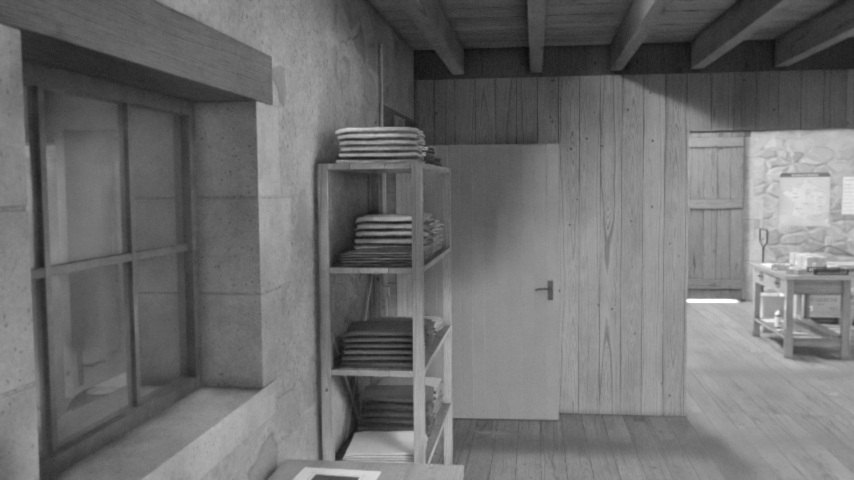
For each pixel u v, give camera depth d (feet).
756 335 31.595
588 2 15.695
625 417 20.803
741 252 40.743
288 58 10.375
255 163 9.212
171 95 8.587
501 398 20.651
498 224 20.357
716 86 20.178
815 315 33.609
